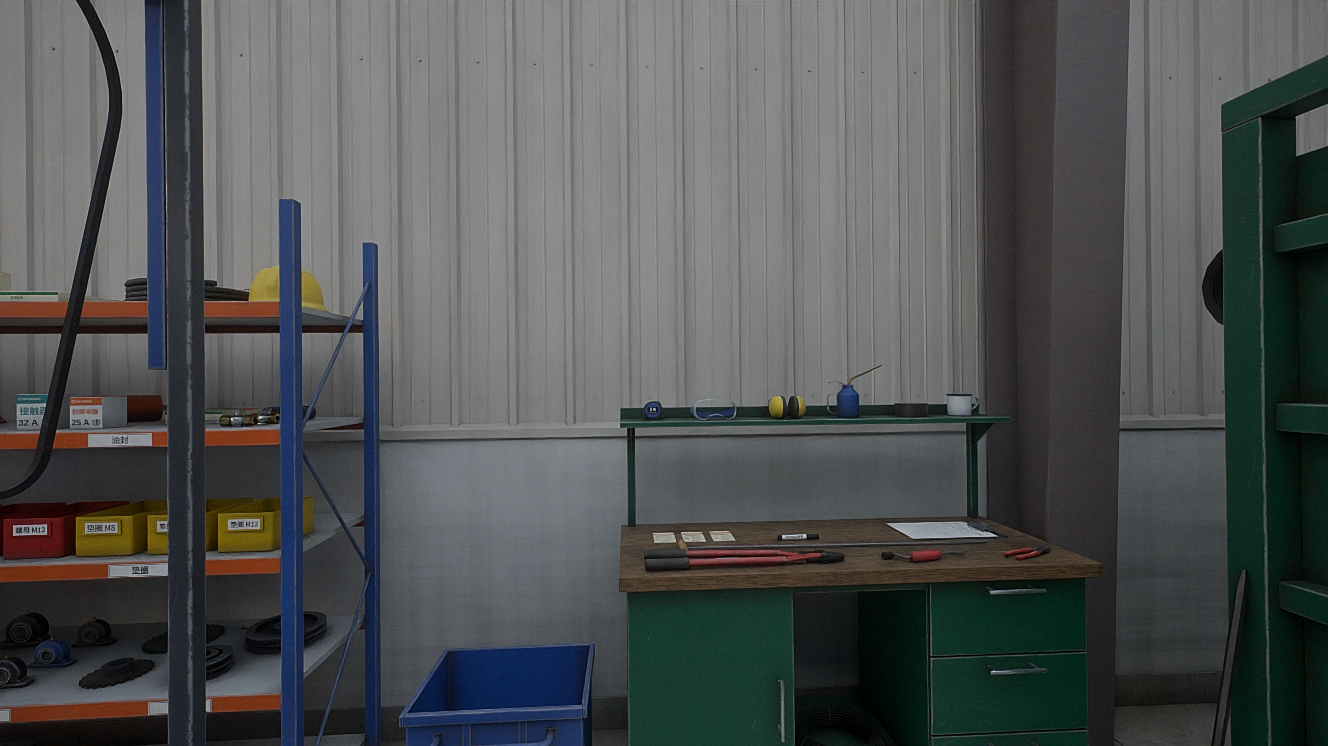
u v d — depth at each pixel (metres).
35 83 2.250
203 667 1.057
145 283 1.712
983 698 1.730
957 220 2.484
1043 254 2.296
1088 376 2.096
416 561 2.318
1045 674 1.742
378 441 2.155
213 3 2.279
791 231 2.422
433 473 2.324
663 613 1.670
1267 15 2.579
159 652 1.864
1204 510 2.533
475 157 2.355
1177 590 2.523
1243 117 1.550
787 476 2.416
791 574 1.654
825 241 2.447
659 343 2.399
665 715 1.669
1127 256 2.532
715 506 2.396
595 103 2.388
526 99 2.369
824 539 1.991
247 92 2.300
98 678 1.693
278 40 2.301
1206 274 1.908
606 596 2.365
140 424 1.849
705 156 2.416
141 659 1.823
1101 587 2.128
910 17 2.475
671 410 2.230
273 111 2.292
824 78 2.450
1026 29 2.386
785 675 1.692
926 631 1.739
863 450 2.437
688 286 2.408
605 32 2.392
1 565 1.573
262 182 2.302
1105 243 2.083
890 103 2.459
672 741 1.670
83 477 2.240
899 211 2.468
